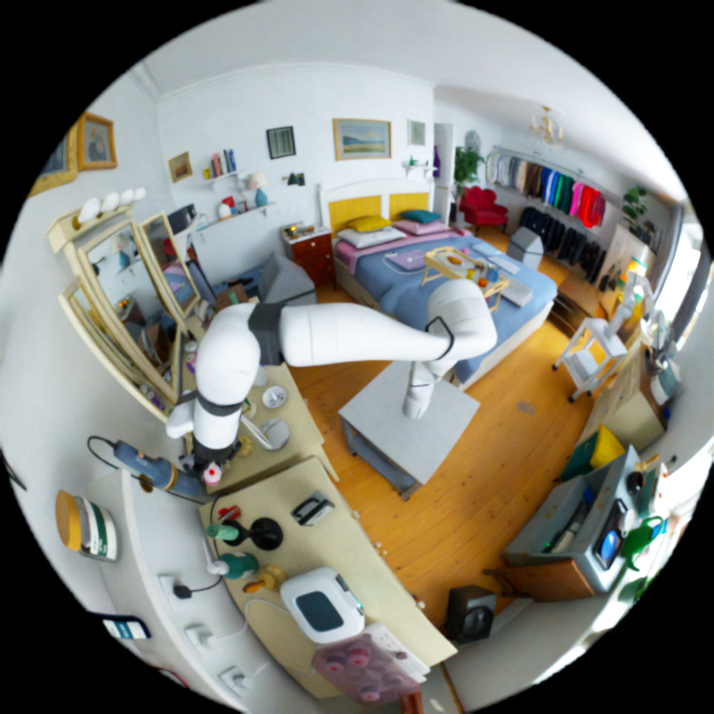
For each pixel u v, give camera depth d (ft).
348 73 3.316
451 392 3.233
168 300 2.504
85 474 0.512
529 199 10.181
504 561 2.691
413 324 5.099
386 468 3.711
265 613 0.952
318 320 0.775
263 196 5.238
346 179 6.657
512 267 5.950
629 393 2.363
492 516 3.413
